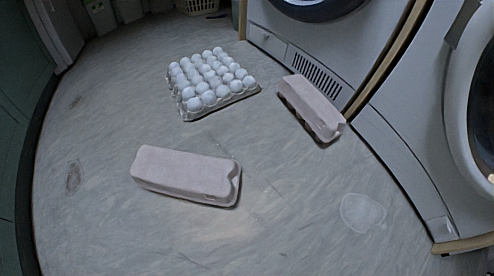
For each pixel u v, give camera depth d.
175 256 0.252
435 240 0.218
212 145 0.408
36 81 0.317
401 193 0.348
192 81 0.471
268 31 0.573
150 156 0.293
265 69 0.605
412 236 0.265
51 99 0.474
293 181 0.369
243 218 0.315
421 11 0.137
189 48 0.683
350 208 0.331
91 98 0.480
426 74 0.192
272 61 0.645
